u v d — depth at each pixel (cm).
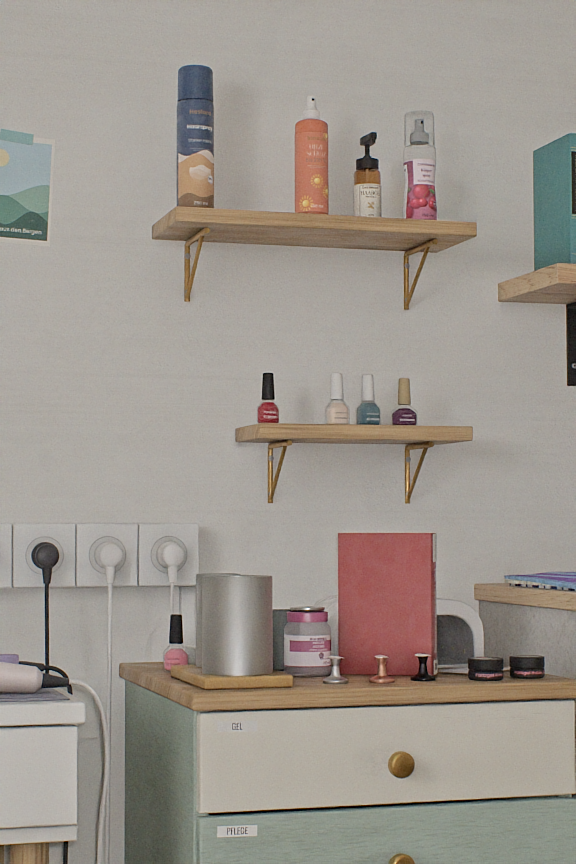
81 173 231.2
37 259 228.8
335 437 225.9
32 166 229.1
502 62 250.2
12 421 226.6
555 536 248.6
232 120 237.8
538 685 197.5
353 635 208.1
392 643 206.6
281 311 238.3
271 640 194.9
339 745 191.4
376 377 241.9
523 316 249.0
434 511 243.3
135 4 234.6
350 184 242.3
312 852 189.8
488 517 245.7
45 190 229.5
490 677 199.4
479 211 247.9
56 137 230.4
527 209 250.1
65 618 227.3
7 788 174.6
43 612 226.5
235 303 236.4
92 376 230.1
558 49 253.0
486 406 246.5
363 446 240.7
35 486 227.1
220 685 189.6
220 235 230.0
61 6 231.6
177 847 195.2
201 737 186.9
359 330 241.5
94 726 227.6
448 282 245.9
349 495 239.7
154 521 231.5
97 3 233.1
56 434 228.3
